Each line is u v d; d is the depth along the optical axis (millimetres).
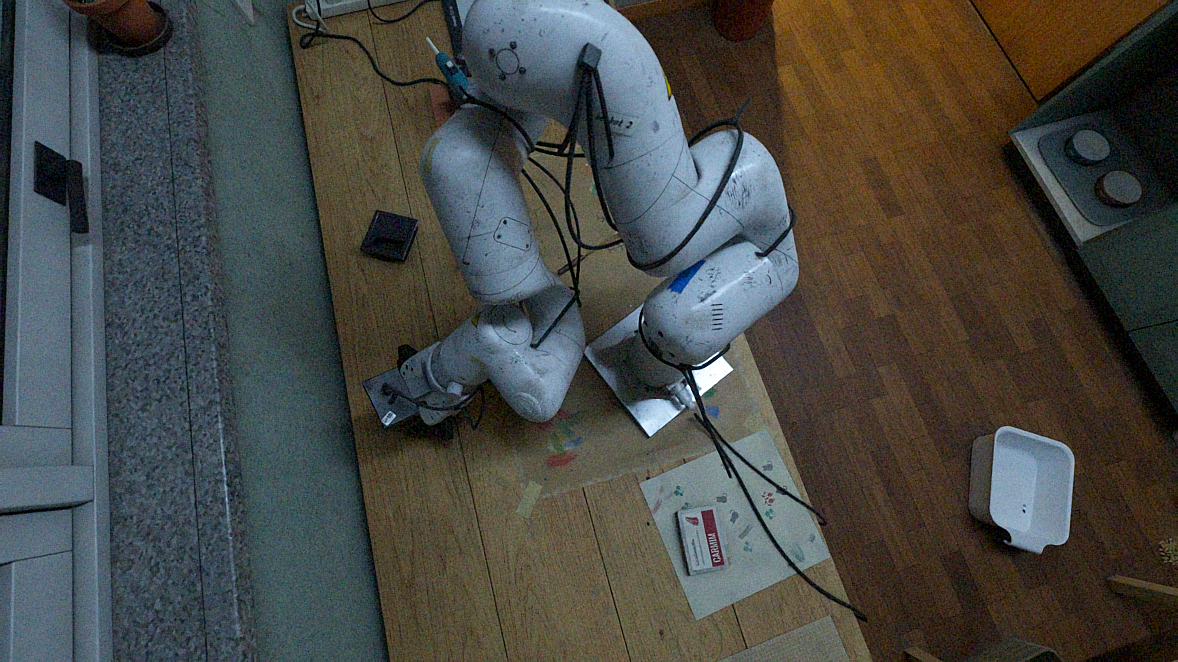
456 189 390
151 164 520
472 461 730
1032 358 1545
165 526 423
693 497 716
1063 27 1661
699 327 454
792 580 688
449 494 717
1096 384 1523
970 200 1697
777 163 1734
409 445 736
